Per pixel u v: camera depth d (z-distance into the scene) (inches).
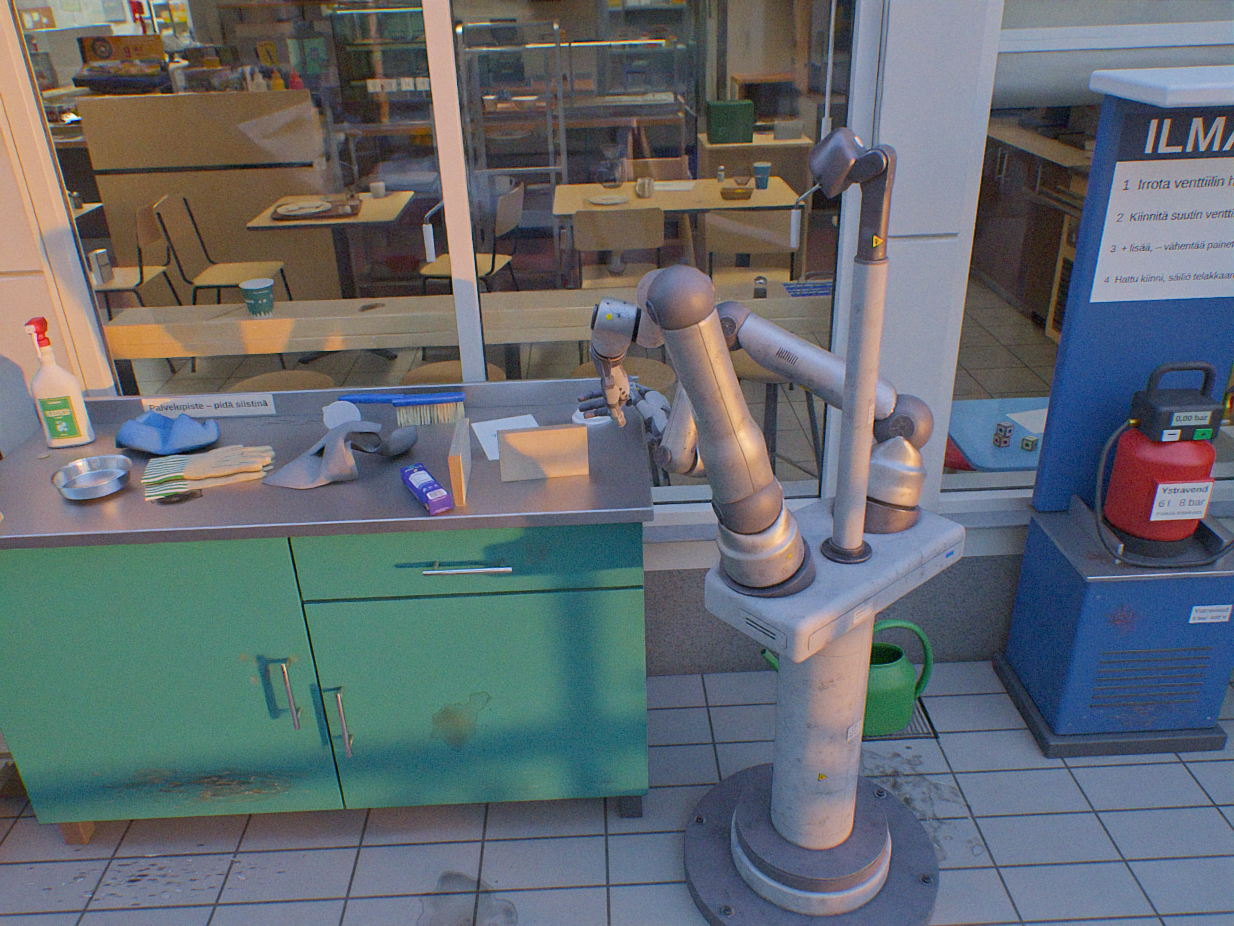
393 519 73.19
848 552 68.49
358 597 77.02
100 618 77.15
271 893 84.20
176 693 80.64
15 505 77.09
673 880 84.04
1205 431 84.55
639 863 85.75
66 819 86.41
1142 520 87.83
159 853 88.47
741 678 107.53
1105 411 91.86
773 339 73.22
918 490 72.23
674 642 106.56
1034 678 98.84
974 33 80.20
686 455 77.00
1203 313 87.84
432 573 74.23
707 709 103.22
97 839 90.16
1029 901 81.03
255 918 82.00
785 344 73.08
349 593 76.82
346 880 85.15
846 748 75.31
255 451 82.76
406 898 83.29
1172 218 83.90
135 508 76.00
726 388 57.12
